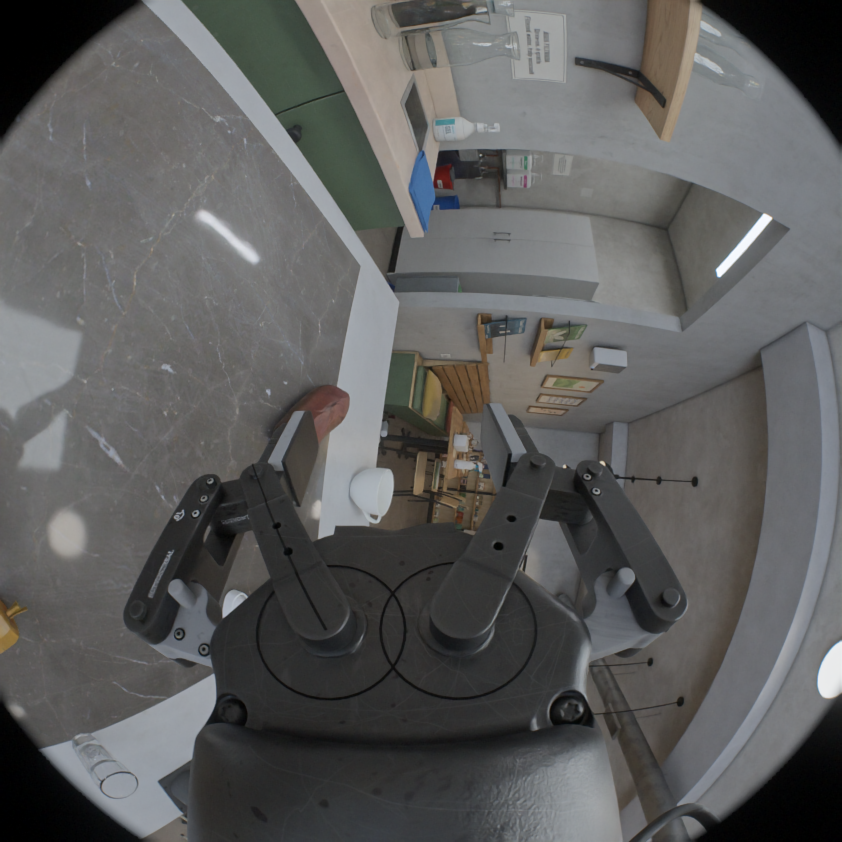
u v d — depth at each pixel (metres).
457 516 5.684
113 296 0.156
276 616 0.056
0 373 0.070
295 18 0.139
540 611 0.056
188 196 0.194
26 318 0.085
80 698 0.076
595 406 3.588
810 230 0.339
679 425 2.717
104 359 0.159
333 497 0.562
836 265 0.333
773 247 0.549
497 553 0.064
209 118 0.171
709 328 1.281
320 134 0.363
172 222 0.189
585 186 2.518
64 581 0.111
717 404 2.023
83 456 0.145
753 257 0.694
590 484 0.087
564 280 2.430
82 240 0.113
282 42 0.176
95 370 0.152
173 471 0.236
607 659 3.065
